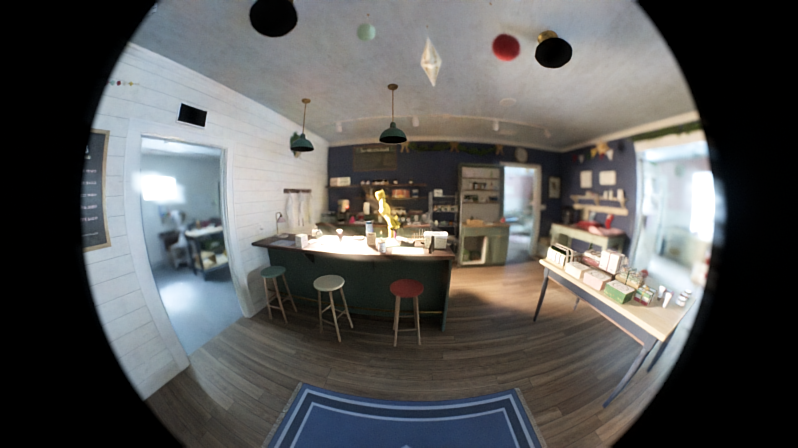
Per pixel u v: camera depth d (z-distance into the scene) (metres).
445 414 0.708
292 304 1.975
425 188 3.666
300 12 0.617
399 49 1.109
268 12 0.429
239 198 1.565
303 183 2.918
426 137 3.511
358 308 1.777
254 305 1.626
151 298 0.462
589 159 2.321
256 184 1.828
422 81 1.586
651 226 1.326
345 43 0.996
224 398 0.499
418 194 3.693
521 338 1.288
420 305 1.867
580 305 1.441
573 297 1.651
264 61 0.966
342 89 1.685
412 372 1.118
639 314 0.349
